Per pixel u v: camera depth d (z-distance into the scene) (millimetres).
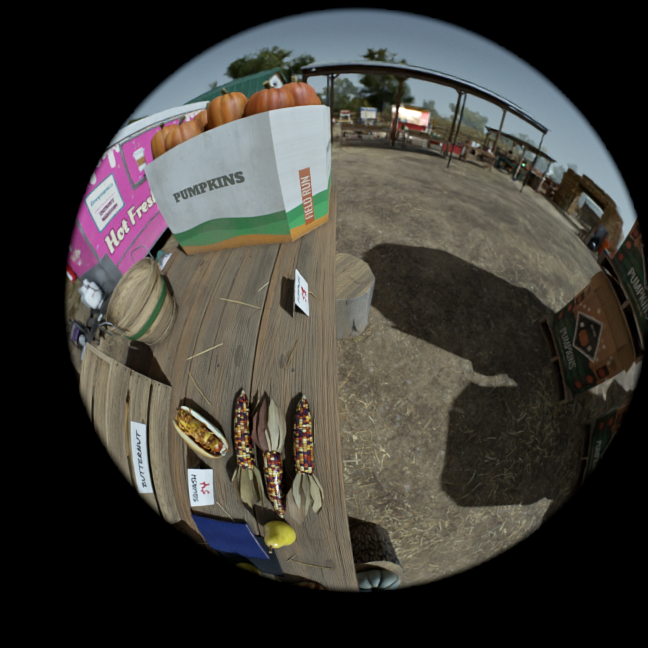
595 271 2692
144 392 216
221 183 413
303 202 574
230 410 328
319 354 427
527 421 973
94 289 709
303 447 277
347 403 1135
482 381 1220
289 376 392
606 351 552
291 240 646
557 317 1344
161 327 369
